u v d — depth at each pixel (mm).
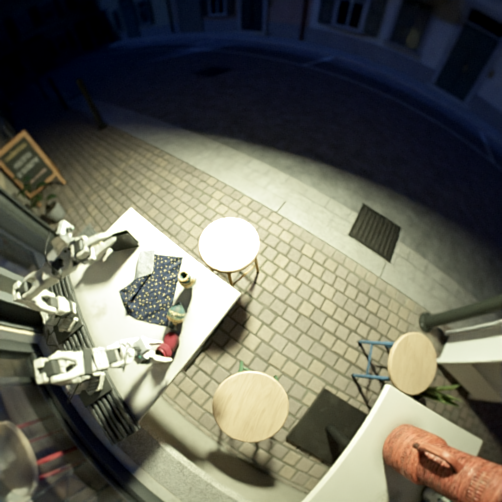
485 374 737
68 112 3064
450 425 368
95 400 402
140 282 612
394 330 1212
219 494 394
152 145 2153
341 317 1272
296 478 764
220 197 1745
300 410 995
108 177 1904
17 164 1333
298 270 1438
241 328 1244
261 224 1615
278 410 667
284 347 1191
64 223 362
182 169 1927
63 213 1632
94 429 466
